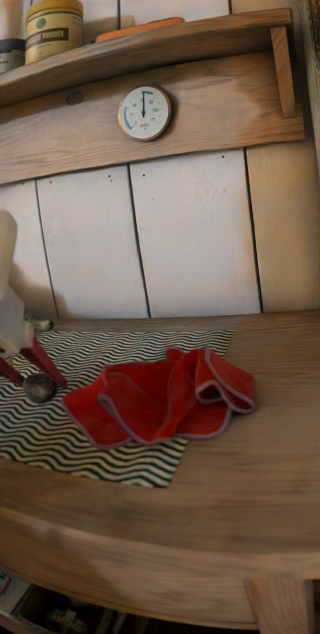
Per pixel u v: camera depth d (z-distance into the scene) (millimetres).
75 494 238
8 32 612
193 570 191
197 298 640
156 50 492
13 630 363
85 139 602
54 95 597
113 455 291
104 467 274
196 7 579
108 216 636
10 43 513
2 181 626
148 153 595
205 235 625
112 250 643
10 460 268
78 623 406
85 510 222
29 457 276
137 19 590
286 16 443
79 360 485
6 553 251
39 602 423
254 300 632
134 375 388
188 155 612
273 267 621
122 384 339
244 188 610
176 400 339
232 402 356
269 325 570
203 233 625
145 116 575
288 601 214
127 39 463
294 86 563
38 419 339
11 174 623
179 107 582
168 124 578
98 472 267
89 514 218
